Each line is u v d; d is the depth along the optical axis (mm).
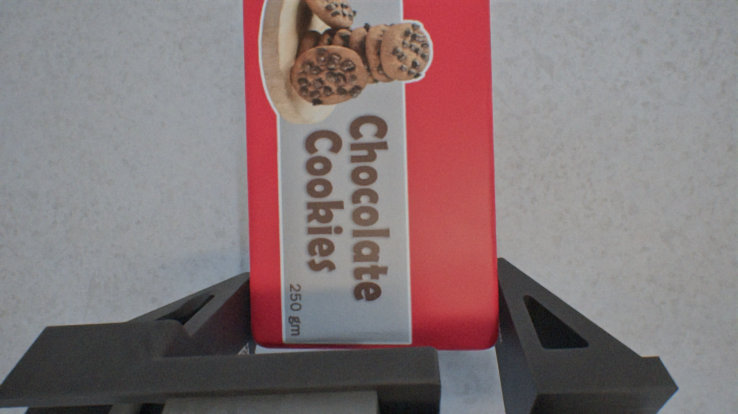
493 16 157
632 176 152
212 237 169
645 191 152
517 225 156
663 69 151
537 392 87
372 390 69
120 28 173
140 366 74
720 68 149
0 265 179
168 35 170
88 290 174
